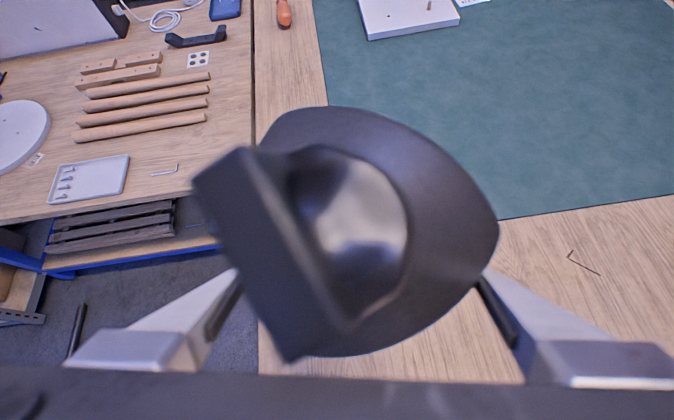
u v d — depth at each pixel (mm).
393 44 676
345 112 89
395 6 710
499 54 629
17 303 1311
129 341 68
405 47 667
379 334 82
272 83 666
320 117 90
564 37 631
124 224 1275
